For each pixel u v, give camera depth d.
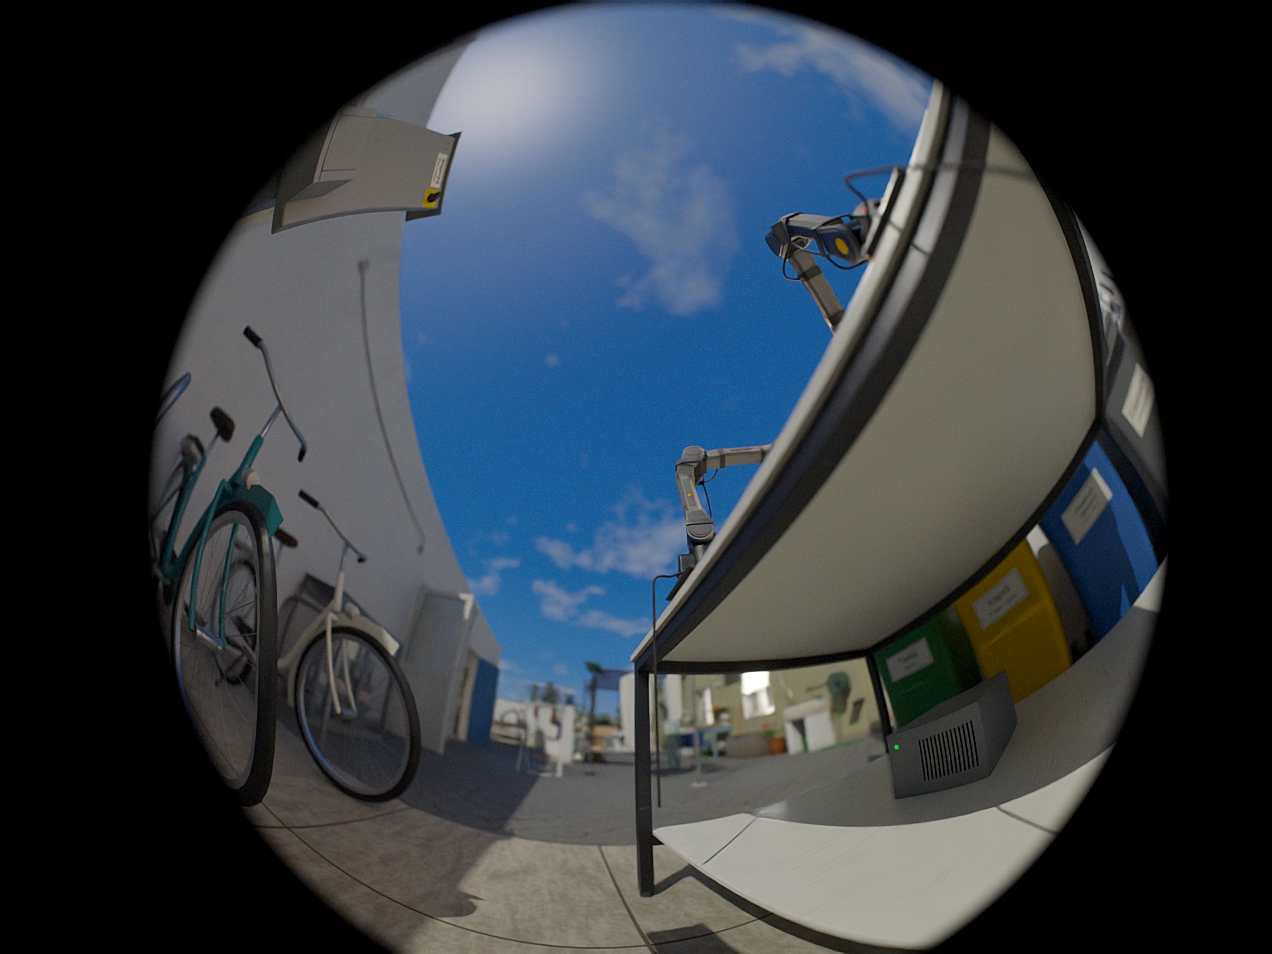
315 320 0.732
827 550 0.449
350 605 0.683
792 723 3.882
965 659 0.787
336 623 0.628
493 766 2.222
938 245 0.097
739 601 0.561
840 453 0.262
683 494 0.767
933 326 0.179
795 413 0.291
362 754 0.740
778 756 3.659
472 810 0.748
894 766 0.347
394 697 2.140
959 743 0.234
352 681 1.236
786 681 4.926
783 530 0.346
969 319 0.157
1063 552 0.331
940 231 0.086
